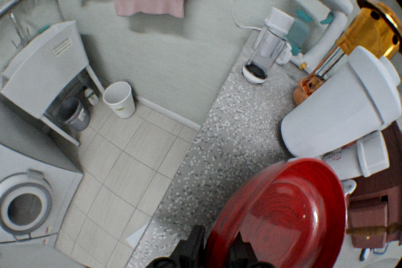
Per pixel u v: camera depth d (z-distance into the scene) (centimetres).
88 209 73.1
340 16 9.2
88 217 70.5
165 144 105.9
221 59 49.9
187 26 42.0
